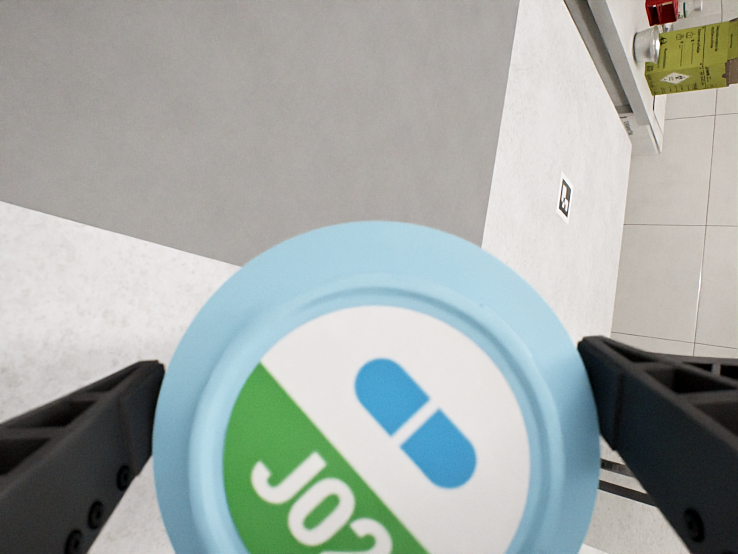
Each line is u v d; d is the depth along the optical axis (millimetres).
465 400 72
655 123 1557
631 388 76
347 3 317
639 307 1702
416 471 71
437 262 90
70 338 201
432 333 74
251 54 261
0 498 53
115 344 216
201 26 237
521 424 72
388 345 74
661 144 1674
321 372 73
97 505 70
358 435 72
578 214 748
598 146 814
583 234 777
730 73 1120
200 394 87
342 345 74
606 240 898
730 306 1539
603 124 831
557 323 88
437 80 408
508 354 73
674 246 1671
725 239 1582
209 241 250
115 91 208
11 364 185
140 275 223
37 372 192
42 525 59
